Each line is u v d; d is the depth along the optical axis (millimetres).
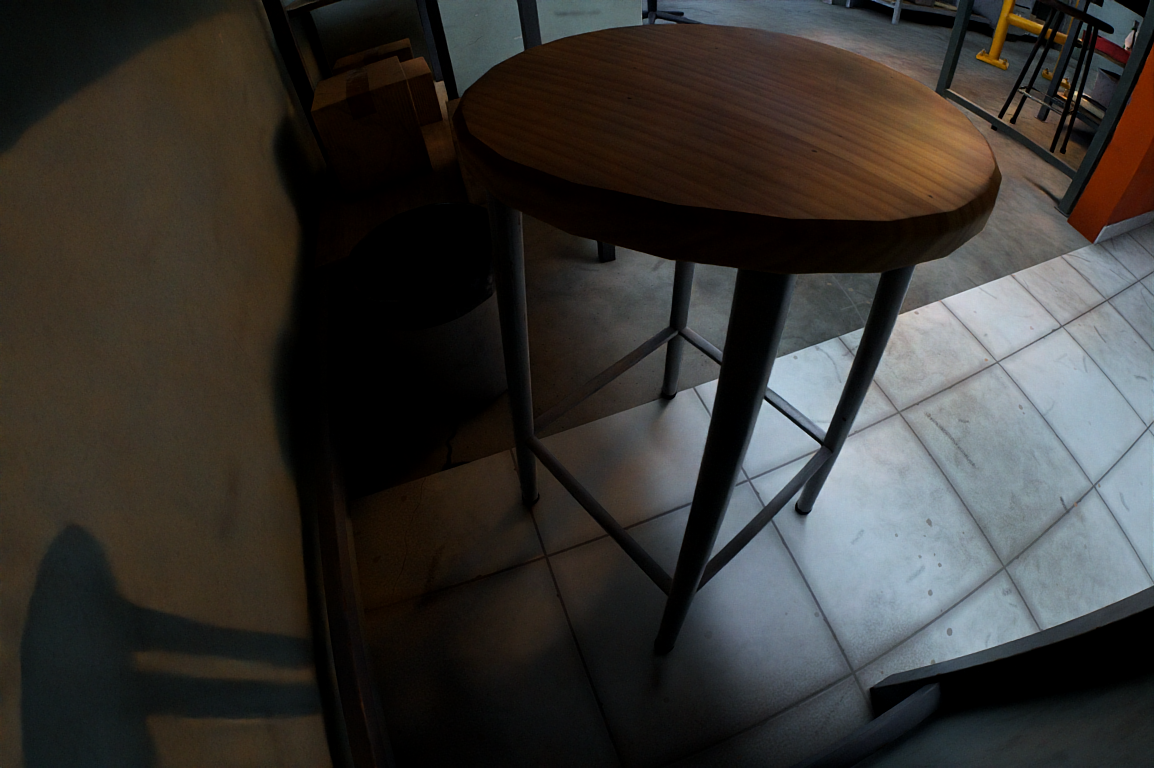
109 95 305
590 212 170
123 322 317
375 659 600
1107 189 893
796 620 585
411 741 532
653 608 619
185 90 464
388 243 733
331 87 869
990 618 532
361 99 807
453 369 731
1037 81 2080
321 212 947
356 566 680
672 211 157
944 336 842
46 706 143
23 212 206
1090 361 766
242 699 315
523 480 657
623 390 832
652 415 797
